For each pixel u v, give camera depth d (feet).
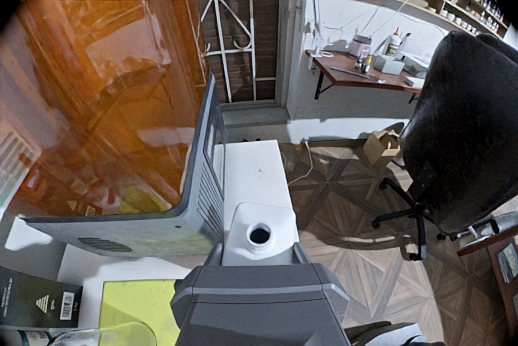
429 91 1.563
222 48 3.143
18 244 0.730
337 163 4.582
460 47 0.938
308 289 0.305
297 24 2.635
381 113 4.026
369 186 4.135
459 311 2.258
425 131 1.857
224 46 3.168
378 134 4.424
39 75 0.450
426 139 1.881
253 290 0.305
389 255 3.153
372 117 4.134
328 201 3.931
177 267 1.046
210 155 0.849
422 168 2.076
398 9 2.004
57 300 0.688
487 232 1.321
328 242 3.394
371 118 4.161
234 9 2.596
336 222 3.633
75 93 0.664
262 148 1.637
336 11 2.182
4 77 0.287
